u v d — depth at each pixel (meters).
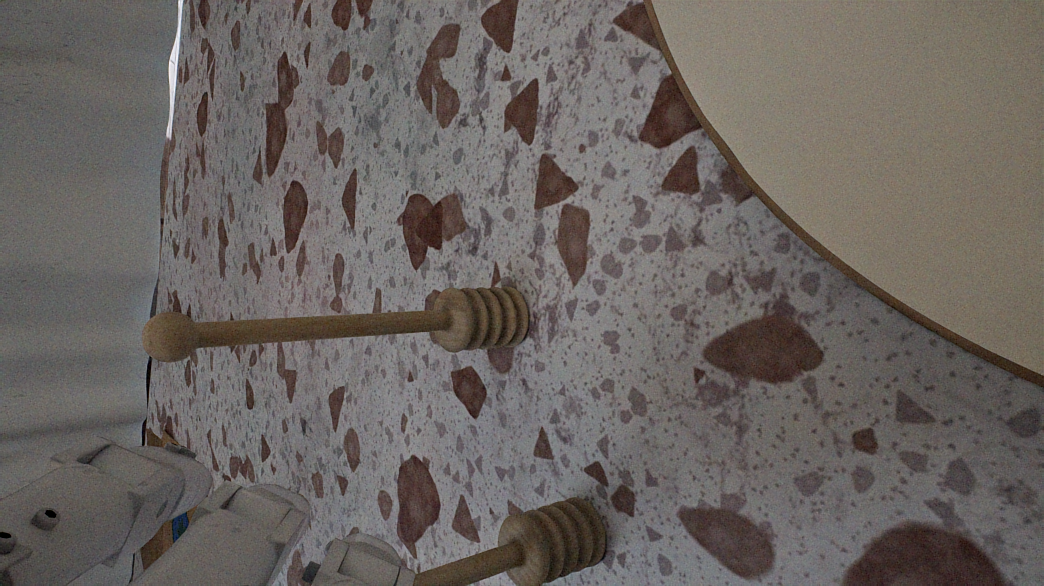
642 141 0.178
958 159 0.107
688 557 0.171
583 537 0.189
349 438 0.326
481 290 0.214
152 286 0.668
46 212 0.584
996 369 0.118
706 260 0.164
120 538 0.091
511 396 0.226
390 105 0.284
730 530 0.161
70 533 0.080
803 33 0.126
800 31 0.126
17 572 0.069
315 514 0.363
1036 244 0.098
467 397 0.246
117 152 0.602
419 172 0.268
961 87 0.108
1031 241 0.099
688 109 0.167
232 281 0.467
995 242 0.102
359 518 0.321
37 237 0.587
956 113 0.108
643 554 0.183
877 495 0.134
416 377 0.275
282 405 0.398
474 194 0.239
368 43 0.298
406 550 0.286
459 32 0.243
